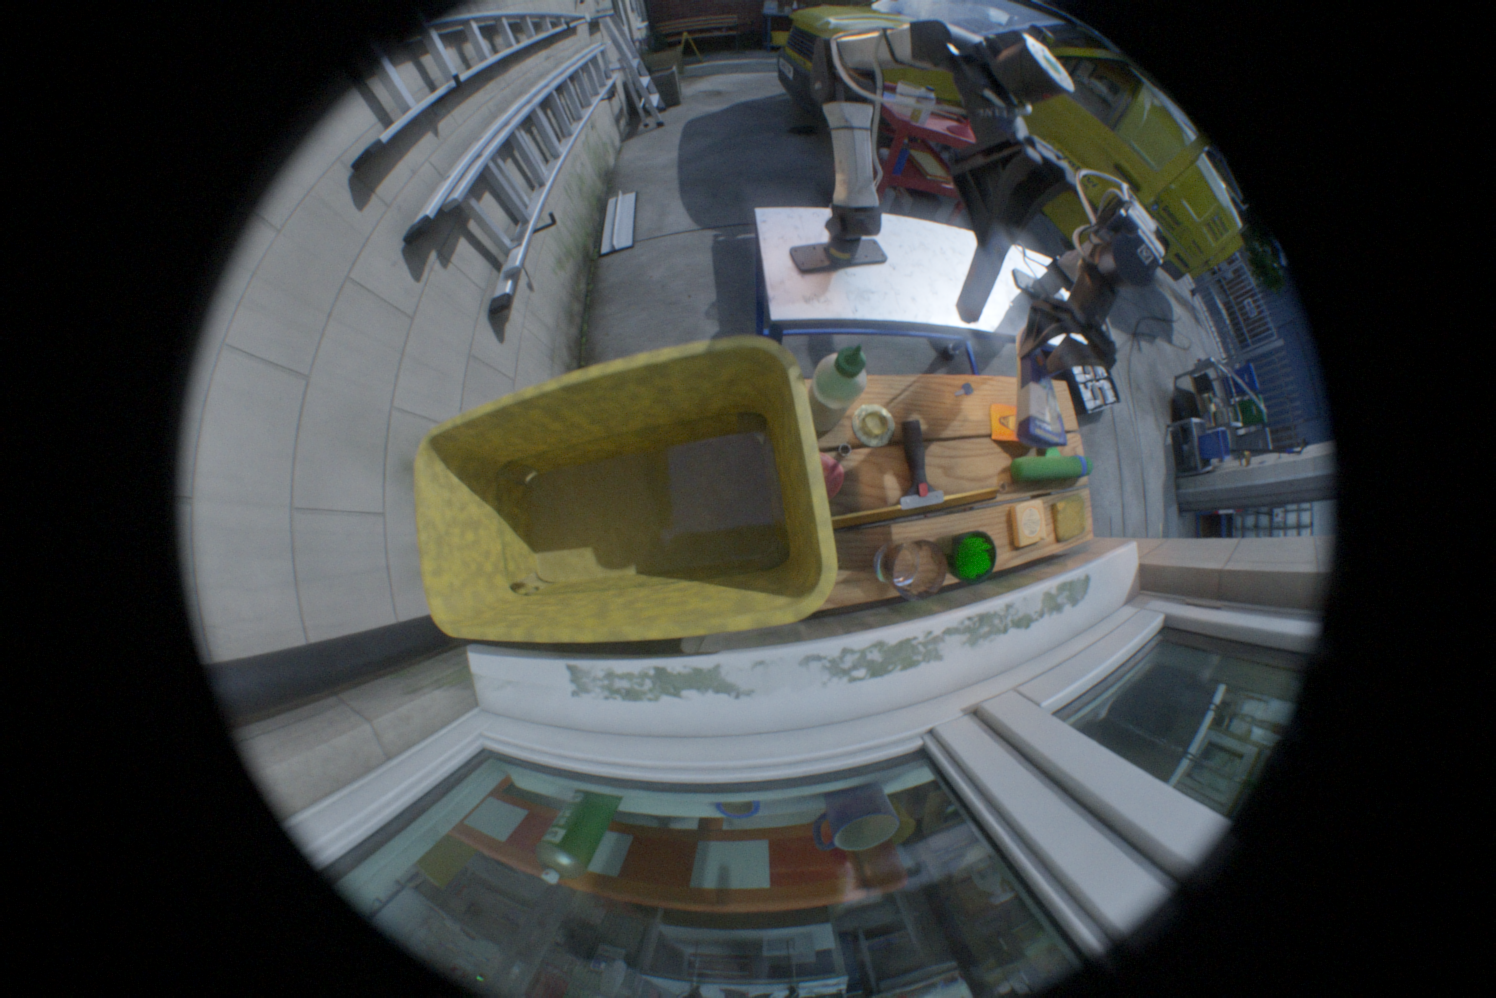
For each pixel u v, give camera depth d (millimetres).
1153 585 307
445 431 281
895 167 836
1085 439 1302
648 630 263
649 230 1388
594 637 262
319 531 214
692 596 343
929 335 1123
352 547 288
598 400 325
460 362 604
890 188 973
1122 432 1307
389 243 258
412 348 430
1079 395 1175
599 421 376
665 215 1397
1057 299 244
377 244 226
